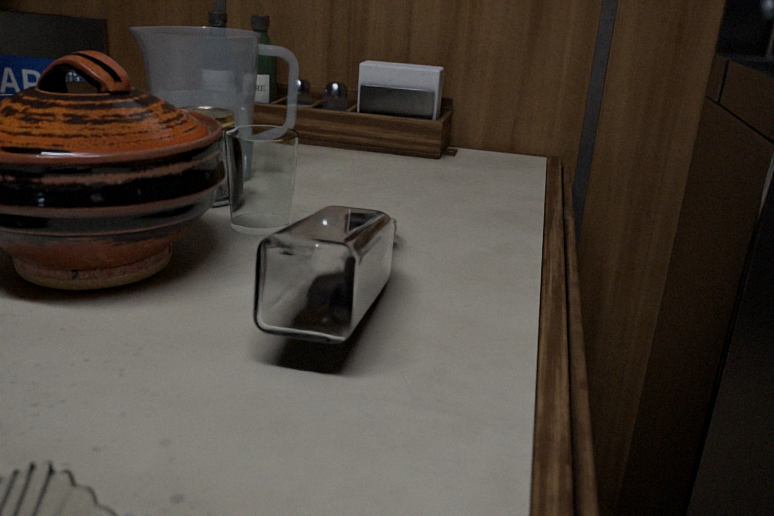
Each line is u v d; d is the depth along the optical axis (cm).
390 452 39.0
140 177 49.9
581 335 54.9
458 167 99.2
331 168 94.7
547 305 58.1
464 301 57.9
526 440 40.7
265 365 46.7
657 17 100.9
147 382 44.0
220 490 35.3
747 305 74.9
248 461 37.5
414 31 109.3
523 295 59.7
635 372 118.7
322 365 47.2
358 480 36.6
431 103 102.7
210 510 34.0
